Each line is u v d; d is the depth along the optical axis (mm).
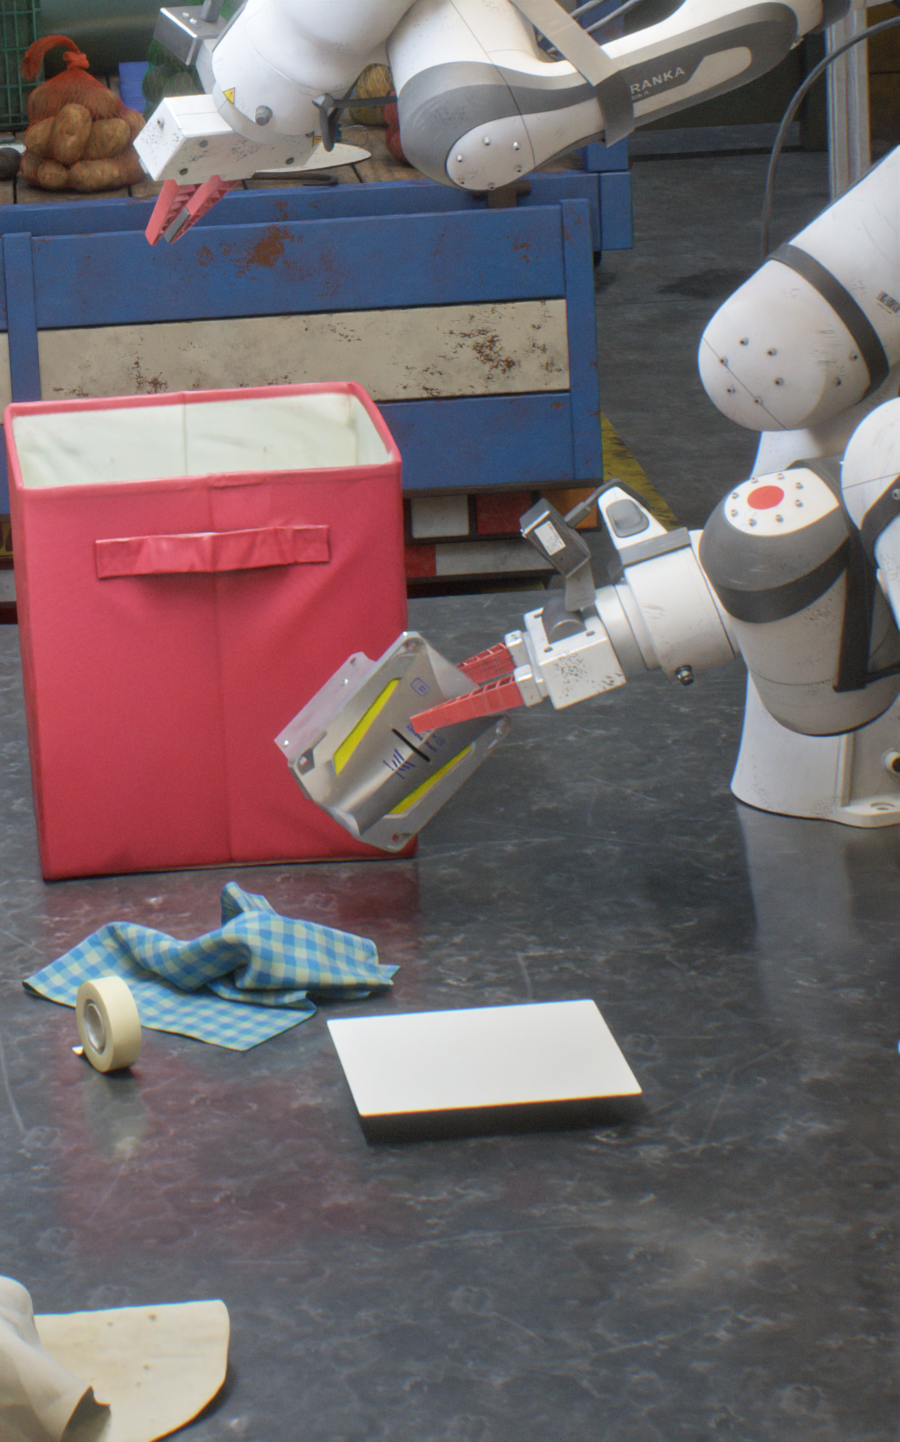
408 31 2609
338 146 5877
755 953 2584
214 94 2689
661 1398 1986
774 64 2589
